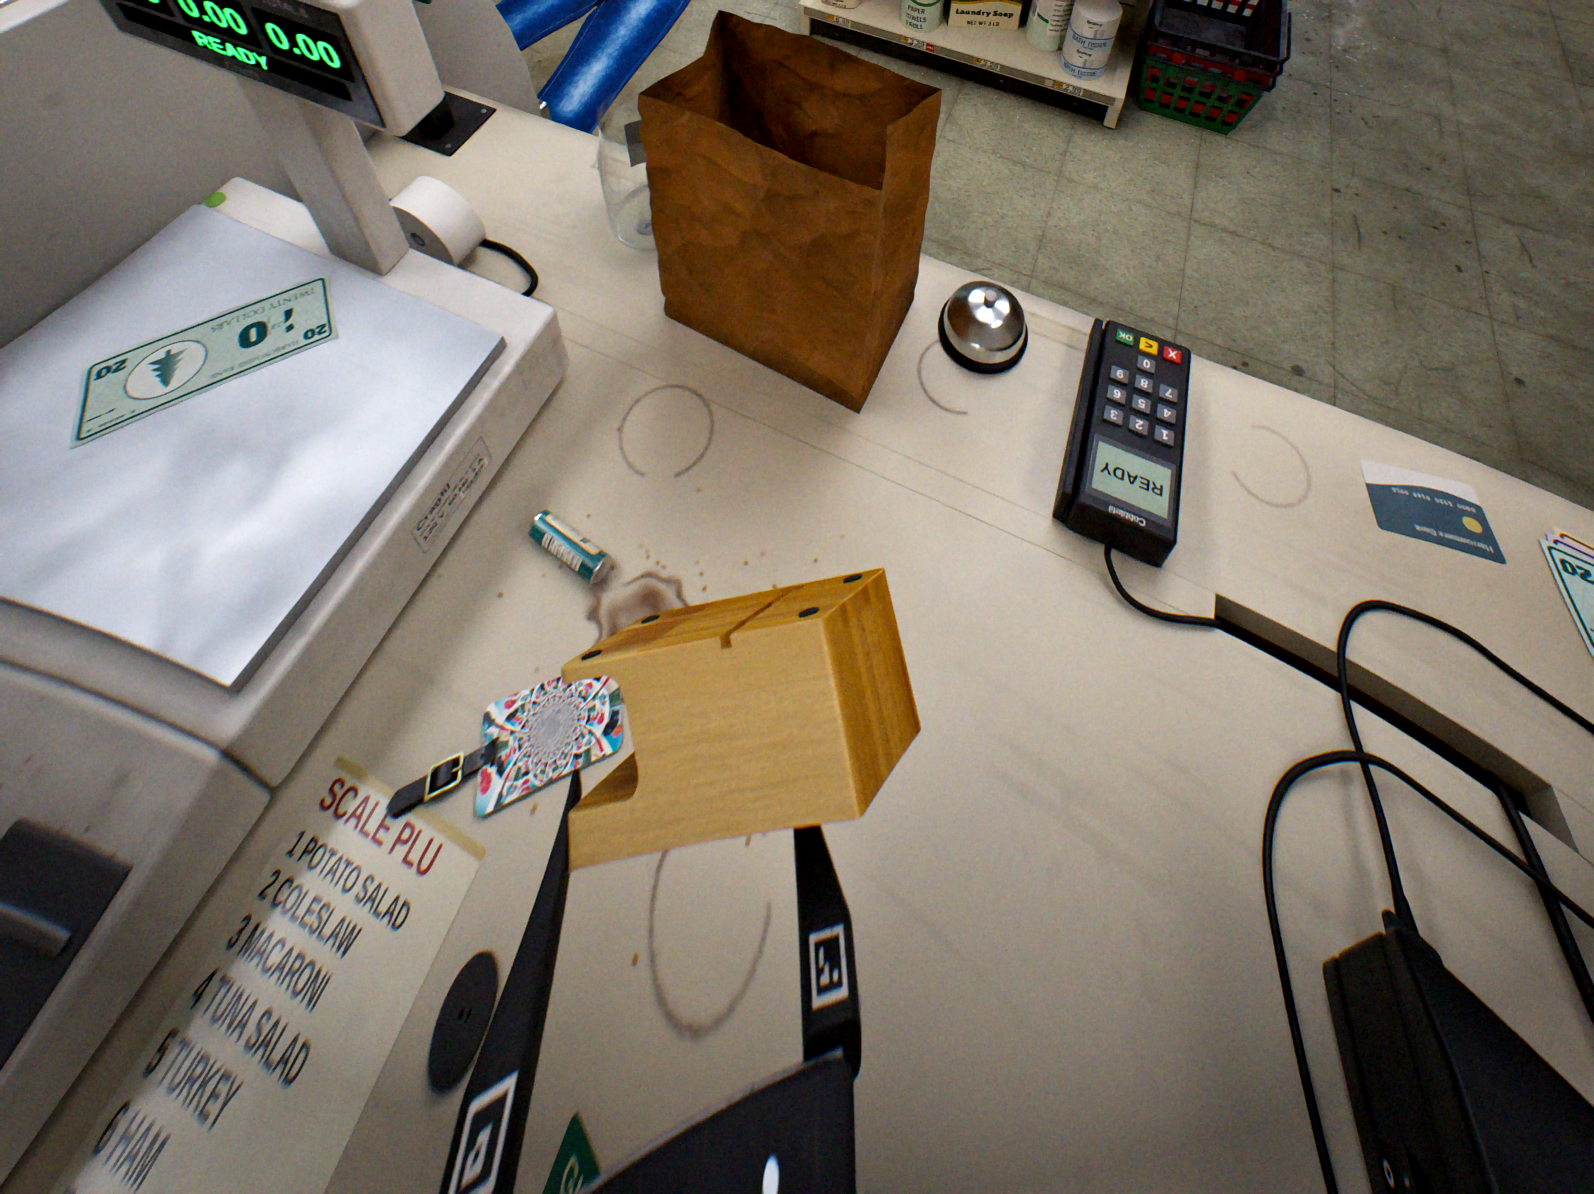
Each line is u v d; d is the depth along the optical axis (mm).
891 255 787
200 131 871
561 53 2488
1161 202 2165
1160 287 1988
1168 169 2244
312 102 630
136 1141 574
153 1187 567
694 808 425
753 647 429
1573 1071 605
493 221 962
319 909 602
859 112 775
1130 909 601
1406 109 2435
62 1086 570
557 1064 564
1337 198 2195
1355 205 2181
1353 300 1982
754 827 412
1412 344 1908
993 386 841
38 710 591
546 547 715
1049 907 598
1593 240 2134
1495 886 636
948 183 2183
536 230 955
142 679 589
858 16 2450
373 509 638
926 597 710
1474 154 2320
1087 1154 557
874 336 796
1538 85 2525
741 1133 387
